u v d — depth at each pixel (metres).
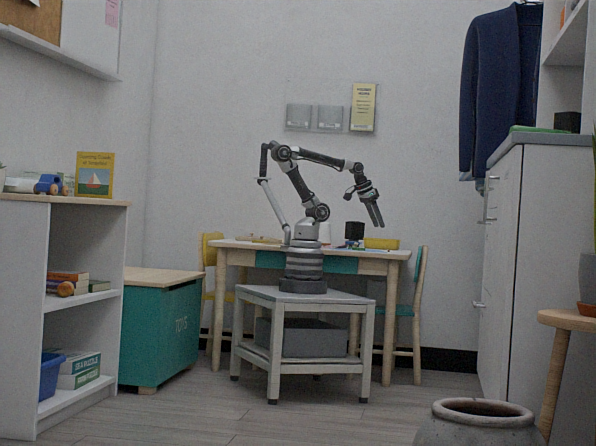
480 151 3.620
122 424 2.746
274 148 3.358
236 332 3.531
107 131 3.745
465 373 4.065
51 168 3.227
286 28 4.209
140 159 4.181
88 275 2.939
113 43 3.709
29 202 2.497
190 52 4.276
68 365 2.867
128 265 4.110
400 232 4.126
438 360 4.095
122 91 3.890
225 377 3.606
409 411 3.190
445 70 4.101
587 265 2.123
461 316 4.084
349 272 3.642
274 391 3.146
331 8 4.179
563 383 2.362
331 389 3.498
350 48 4.165
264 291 3.337
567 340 2.118
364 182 3.473
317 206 3.378
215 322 3.717
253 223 4.227
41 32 3.045
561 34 2.935
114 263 3.129
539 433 2.011
